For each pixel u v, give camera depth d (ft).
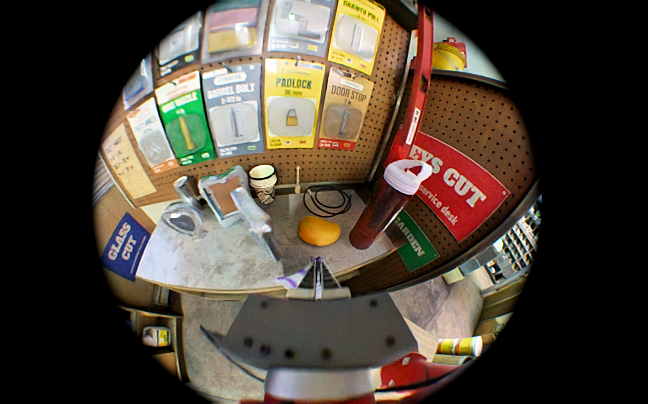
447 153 0.628
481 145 0.303
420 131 0.844
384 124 1.086
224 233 0.862
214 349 0.899
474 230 0.436
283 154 1.085
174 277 0.424
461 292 2.074
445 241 0.721
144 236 1.119
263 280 0.664
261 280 0.661
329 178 1.474
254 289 0.606
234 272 0.652
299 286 0.341
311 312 0.206
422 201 0.996
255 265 0.732
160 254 0.473
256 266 0.728
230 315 1.822
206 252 0.689
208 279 0.546
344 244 0.970
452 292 2.249
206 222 0.893
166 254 0.508
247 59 0.387
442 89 0.414
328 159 1.272
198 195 1.016
